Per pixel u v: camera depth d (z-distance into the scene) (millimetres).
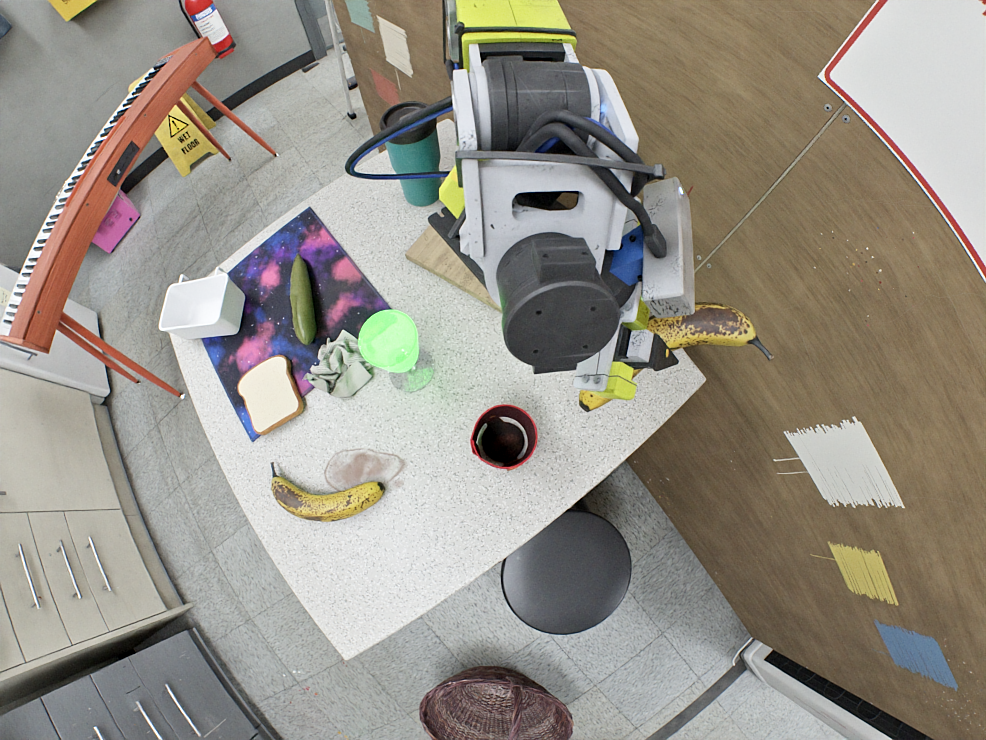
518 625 1097
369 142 257
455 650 1074
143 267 1439
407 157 481
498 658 1067
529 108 149
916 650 304
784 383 414
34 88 756
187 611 1062
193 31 1138
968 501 196
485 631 1092
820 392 360
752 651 998
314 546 477
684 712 979
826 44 146
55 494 737
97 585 716
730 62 223
